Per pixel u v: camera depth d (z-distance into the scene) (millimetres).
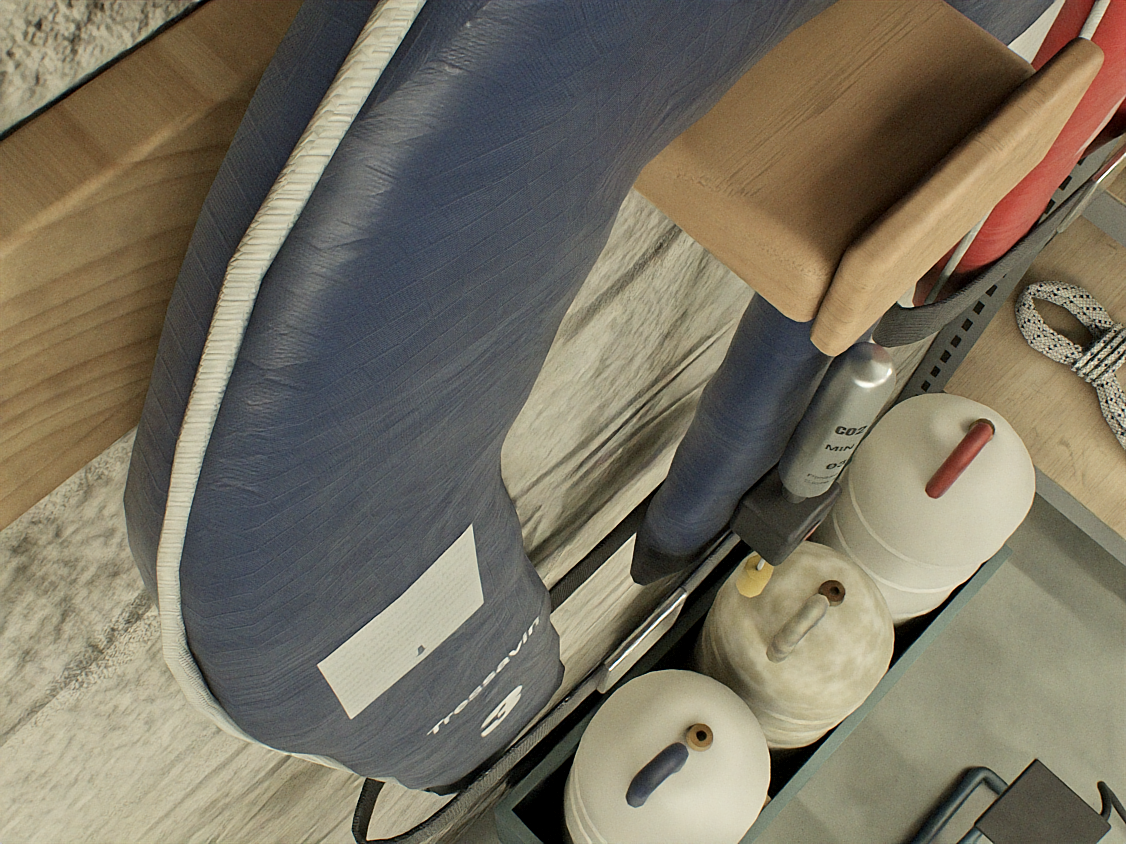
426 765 458
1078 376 1496
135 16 207
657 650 1205
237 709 278
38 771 391
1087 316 1509
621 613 1090
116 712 405
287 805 666
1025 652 1460
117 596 348
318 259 171
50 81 203
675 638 1211
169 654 245
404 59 159
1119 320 1529
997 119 226
